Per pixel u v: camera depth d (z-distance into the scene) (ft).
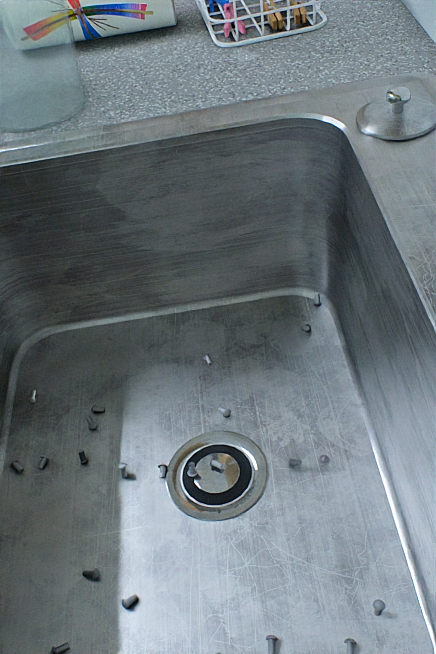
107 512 1.878
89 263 2.260
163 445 2.011
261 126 1.980
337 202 2.050
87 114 2.152
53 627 1.672
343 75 2.099
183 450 1.983
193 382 2.168
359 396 2.034
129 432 2.063
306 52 2.248
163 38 2.494
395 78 2.013
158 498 1.887
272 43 2.334
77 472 1.986
